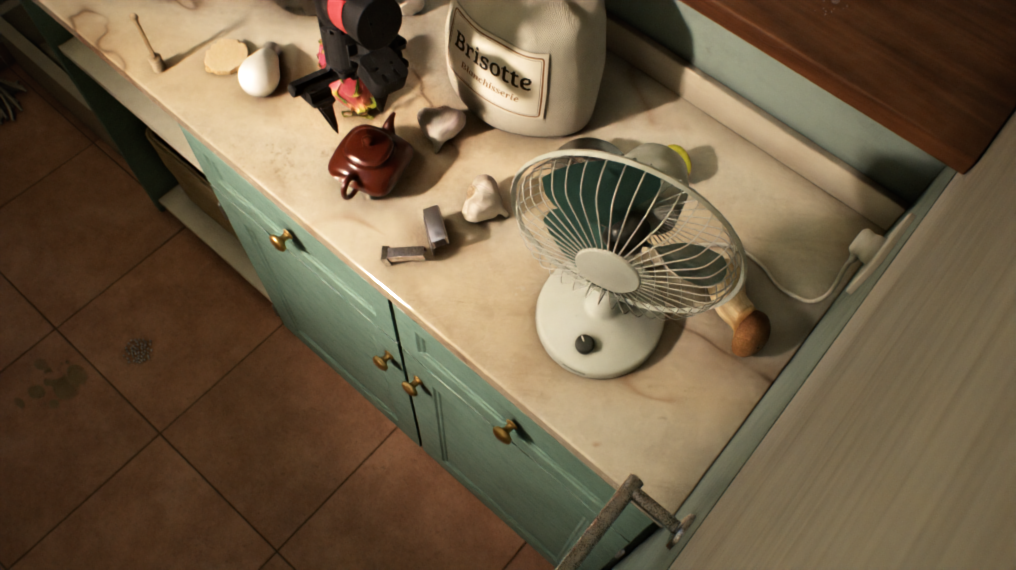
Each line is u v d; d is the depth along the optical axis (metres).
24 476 1.804
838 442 0.378
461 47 1.098
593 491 1.091
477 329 1.045
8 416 1.865
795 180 1.179
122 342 1.963
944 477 0.214
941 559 0.178
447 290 1.069
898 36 0.773
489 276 1.081
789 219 1.147
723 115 1.205
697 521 0.677
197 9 1.277
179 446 1.852
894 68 0.754
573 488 1.128
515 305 1.063
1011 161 0.525
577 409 1.001
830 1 0.791
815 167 1.151
